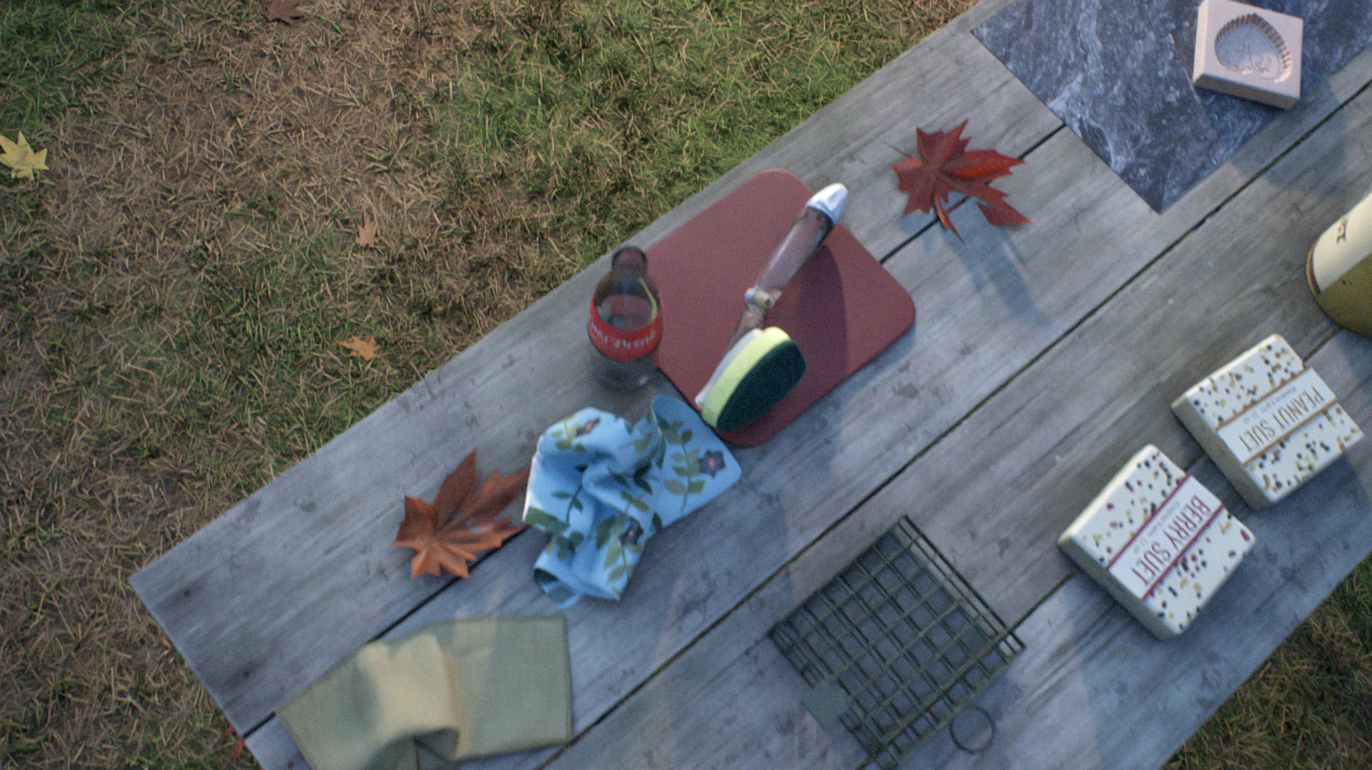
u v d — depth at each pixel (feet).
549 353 3.481
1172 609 3.298
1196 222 3.893
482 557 3.261
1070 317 3.716
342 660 3.117
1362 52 4.224
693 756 3.128
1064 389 3.626
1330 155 4.049
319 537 3.220
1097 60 4.079
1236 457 3.492
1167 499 3.411
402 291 6.130
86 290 5.939
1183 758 5.692
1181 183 3.938
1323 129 4.085
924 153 3.819
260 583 3.161
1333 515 3.577
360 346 5.995
